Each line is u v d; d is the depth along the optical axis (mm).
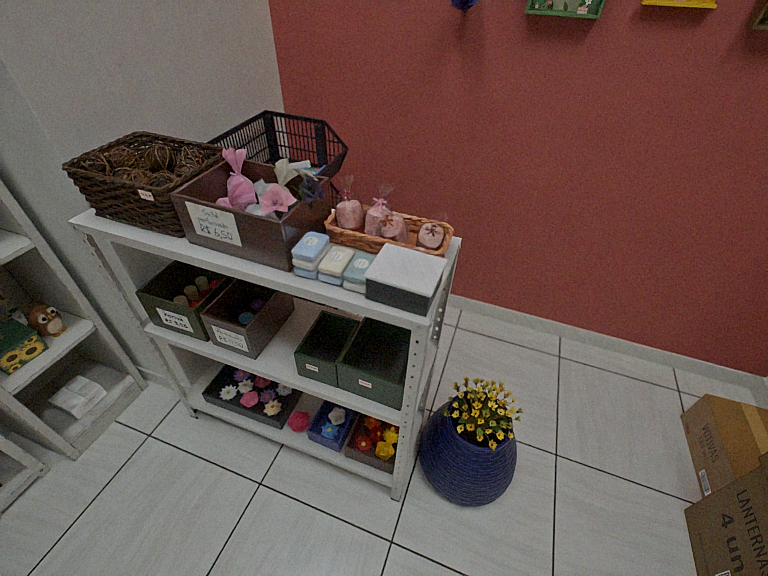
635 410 1629
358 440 1352
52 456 1427
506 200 1566
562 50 1194
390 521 1296
